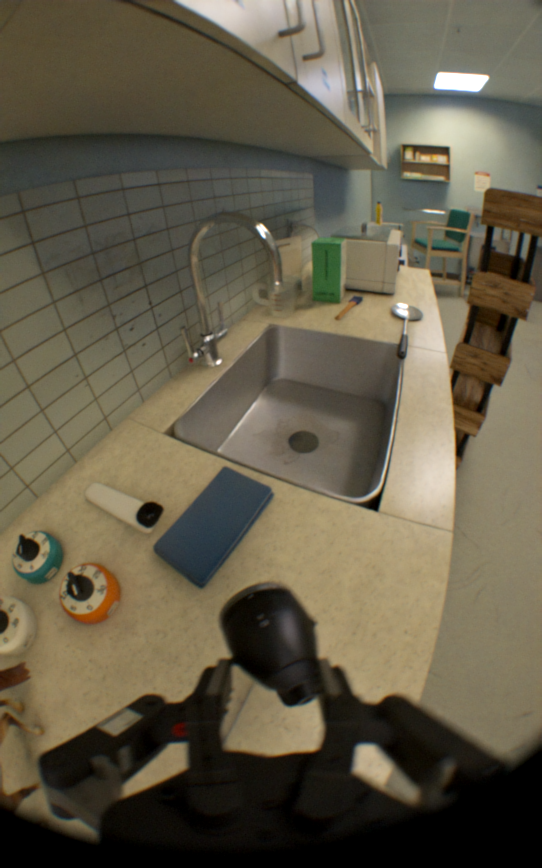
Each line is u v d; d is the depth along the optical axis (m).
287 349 0.894
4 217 0.311
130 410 0.608
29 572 0.292
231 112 0.410
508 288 0.715
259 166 0.861
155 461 0.491
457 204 3.008
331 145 0.832
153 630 0.260
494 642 0.549
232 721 0.168
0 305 0.340
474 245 2.841
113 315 0.523
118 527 0.385
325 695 0.073
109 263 0.488
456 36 1.000
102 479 0.466
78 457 0.507
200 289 0.626
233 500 0.383
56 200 0.370
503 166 2.345
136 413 0.609
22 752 0.111
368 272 0.963
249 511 0.365
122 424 0.584
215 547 0.327
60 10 0.086
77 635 0.249
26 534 0.374
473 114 2.191
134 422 0.585
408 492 0.363
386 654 0.200
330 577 0.291
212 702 0.073
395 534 0.317
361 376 0.802
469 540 0.927
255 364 0.835
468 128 2.342
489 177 2.543
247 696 0.186
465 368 0.962
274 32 0.212
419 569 0.269
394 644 0.206
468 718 0.366
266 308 0.988
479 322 1.262
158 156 0.516
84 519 0.399
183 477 0.455
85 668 0.215
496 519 0.954
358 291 1.032
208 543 0.333
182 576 0.318
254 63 0.229
